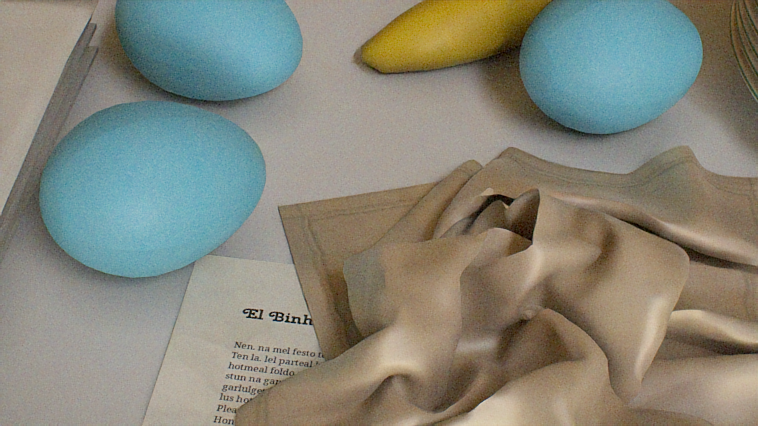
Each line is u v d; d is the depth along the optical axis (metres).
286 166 0.474
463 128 0.497
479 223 0.425
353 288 0.393
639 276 0.381
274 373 0.393
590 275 0.394
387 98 0.510
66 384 0.386
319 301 0.417
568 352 0.362
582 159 0.484
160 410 0.379
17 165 0.422
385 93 0.513
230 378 0.390
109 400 0.382
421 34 0.510
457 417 0.340
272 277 0.426
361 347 0.361
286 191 0.463
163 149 0.393
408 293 0.375
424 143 0.488
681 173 0.456
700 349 0.405
